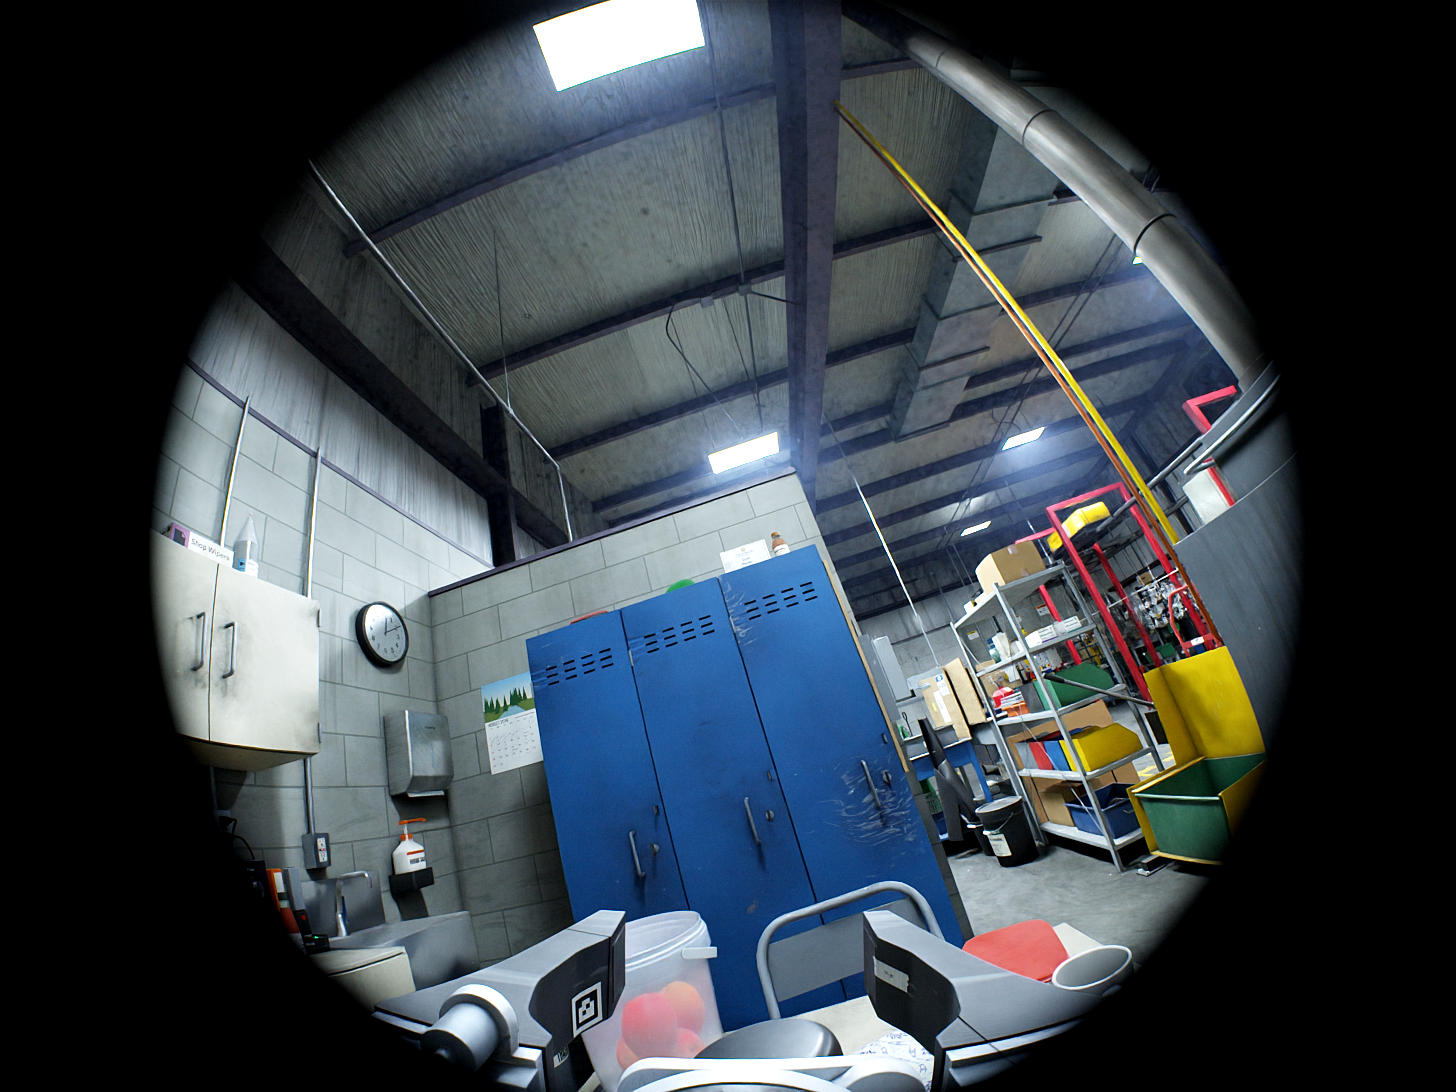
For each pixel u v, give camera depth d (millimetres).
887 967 134
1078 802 2790
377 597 2256
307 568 1866
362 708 1946
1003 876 2863
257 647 1242
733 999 1453
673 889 1602
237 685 1139
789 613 1881
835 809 1622
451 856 2134
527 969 119
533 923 2010
